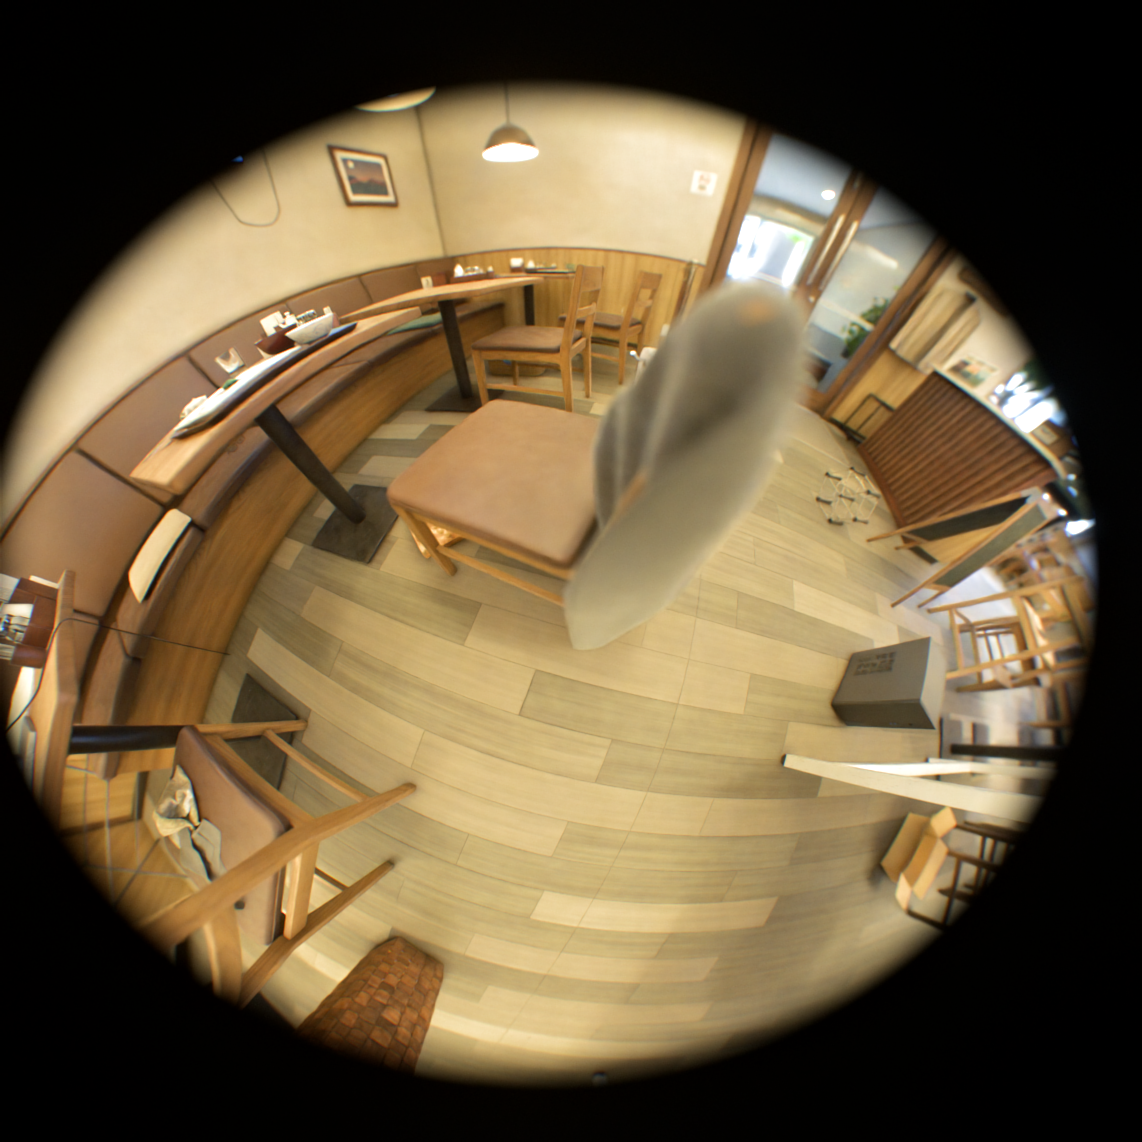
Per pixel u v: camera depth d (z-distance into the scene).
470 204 0.687
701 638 0.776
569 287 1.347
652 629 0.794
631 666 0.752
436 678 0.747
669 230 0.696
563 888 0.459
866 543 0.926
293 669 0.741
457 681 0.744
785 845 0.434
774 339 0.064
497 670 0.757
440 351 1.392
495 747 0.666
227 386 0.231
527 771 0.636
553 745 0.667
